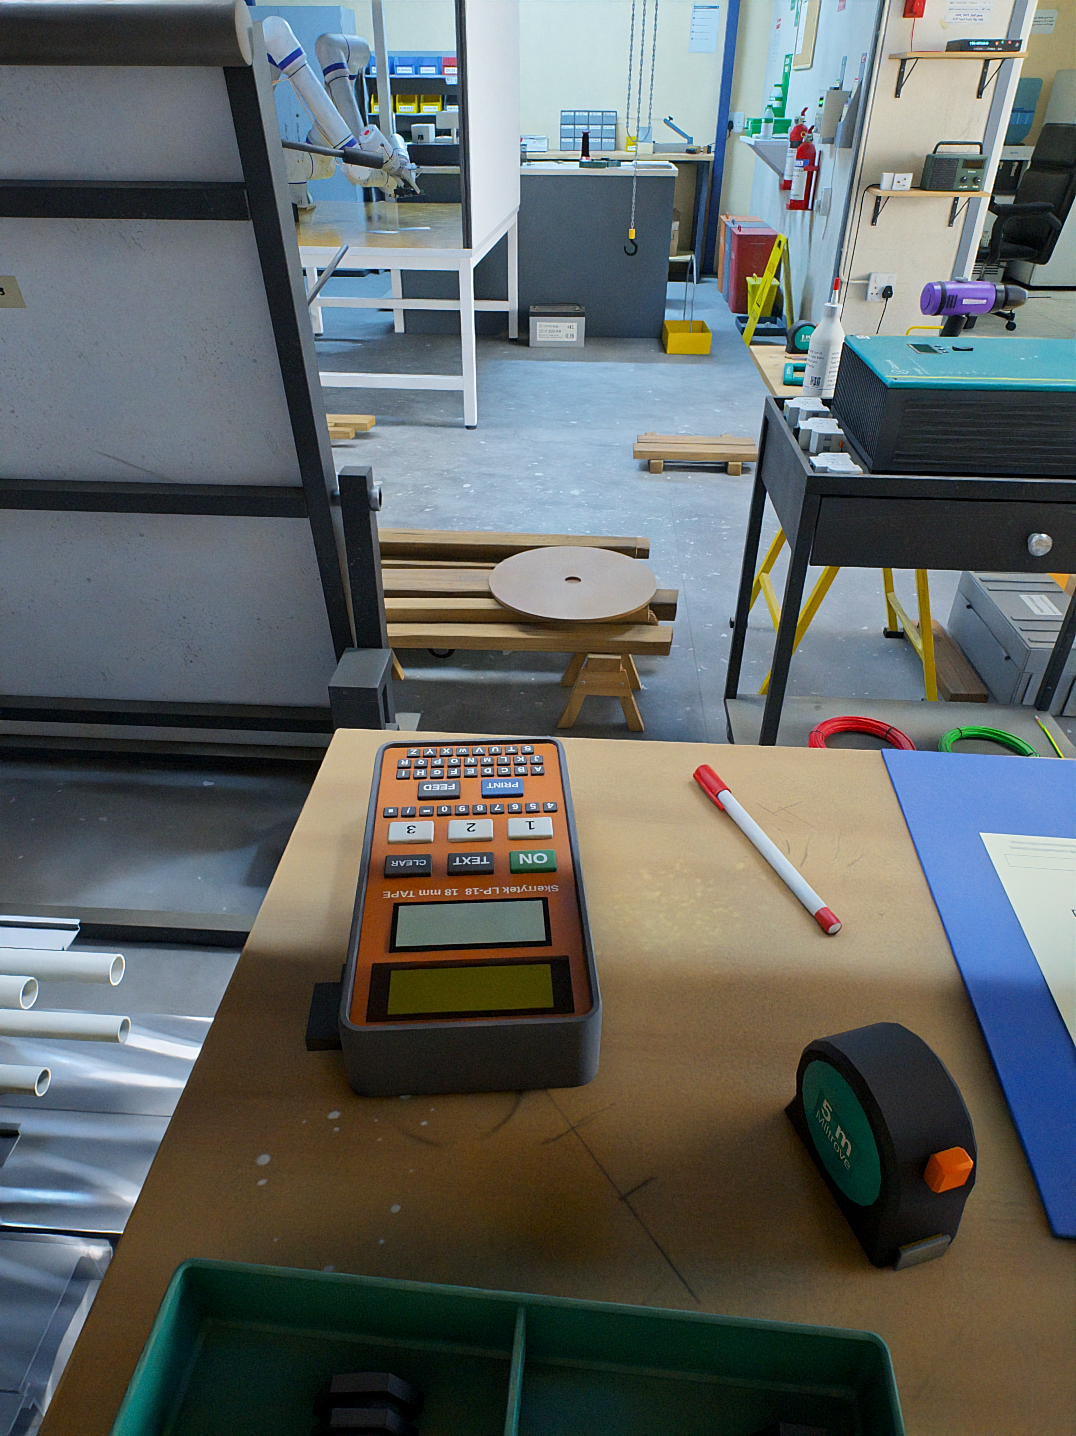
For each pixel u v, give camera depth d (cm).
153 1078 86.2
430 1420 31.5
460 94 353.8
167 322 144.9
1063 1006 46.0
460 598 218.6
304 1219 37.4
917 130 449.4
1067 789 60.5
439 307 569.8
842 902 52.3
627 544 241.5
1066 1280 35.7
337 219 469.8
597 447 404.8
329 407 454.0
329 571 170.3
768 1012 46.0
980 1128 40.9
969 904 51.8
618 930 50.5
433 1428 31.4
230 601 180.8
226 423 155.7
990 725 204.7
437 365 525.3
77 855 187.0
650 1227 37.3
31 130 128.2
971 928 50.3
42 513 170.0
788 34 638.7
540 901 45.9
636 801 59.7
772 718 165.1
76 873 182.7
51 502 163.6
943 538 144.8
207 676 194.4
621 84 736.4
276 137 128.0
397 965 42.6
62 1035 71.7
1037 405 139.3
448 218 476.3
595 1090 42.4
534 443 409.0
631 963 48.6
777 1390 32.3
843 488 141.5
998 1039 44.4
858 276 485.8
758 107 739.0
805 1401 32.1
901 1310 34.8
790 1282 35.6
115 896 177.5
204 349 147.4
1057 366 147.0
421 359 536.9
